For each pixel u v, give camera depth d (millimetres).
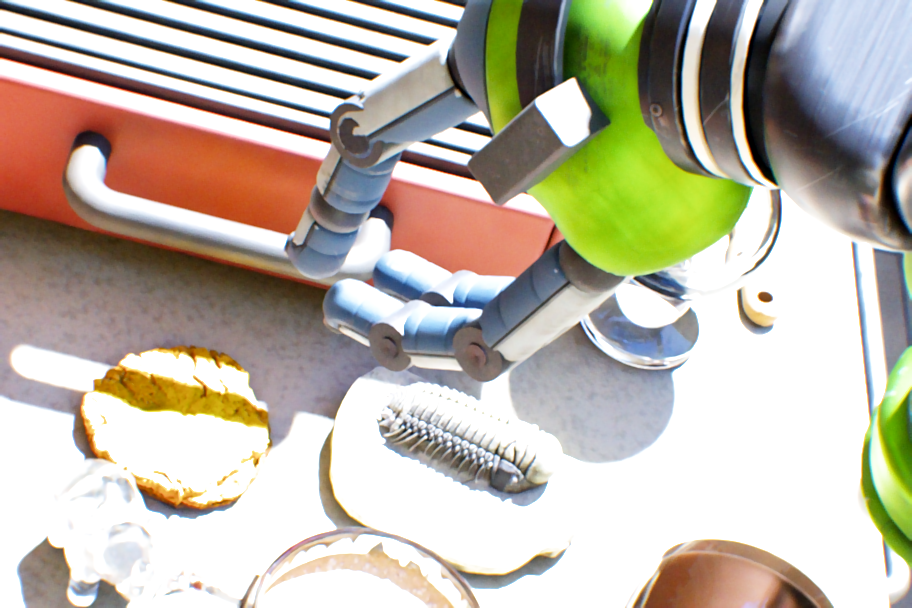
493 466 836
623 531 863
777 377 947
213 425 830
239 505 822
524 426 849
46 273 877
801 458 916
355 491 827
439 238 854
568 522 839
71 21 853
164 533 804
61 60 823
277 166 834
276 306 898
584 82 491
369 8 912
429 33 904
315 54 875
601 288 529
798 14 452
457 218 845
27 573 776
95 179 814
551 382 909
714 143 473
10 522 789
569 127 482
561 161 496
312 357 883
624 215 506
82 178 811
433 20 917
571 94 487
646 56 478
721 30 463
